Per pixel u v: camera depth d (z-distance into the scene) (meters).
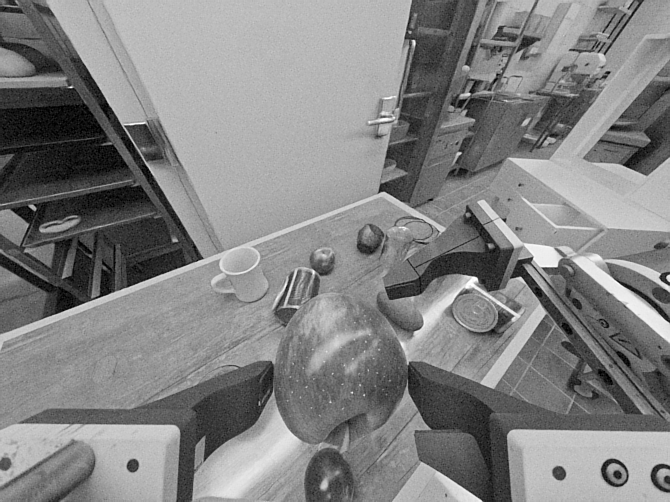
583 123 1.269
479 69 2.579
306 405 0.087
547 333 1.334
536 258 0.117
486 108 2.383
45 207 0.906
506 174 1.442
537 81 3.664
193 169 0.588
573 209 1.072
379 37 0.669
